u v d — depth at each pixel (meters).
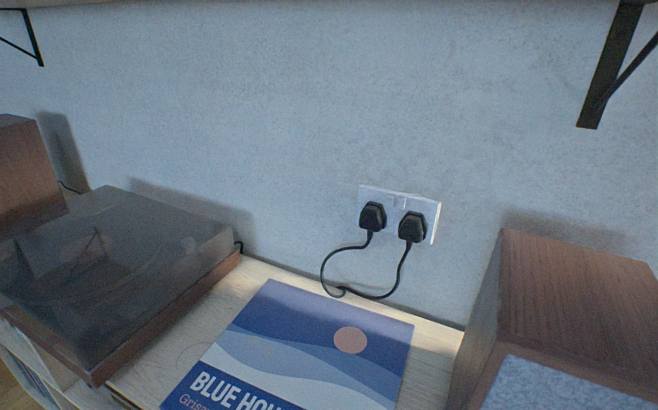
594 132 0.410
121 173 0.930
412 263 0.622
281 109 0.605
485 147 0.478
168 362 0.541
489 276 0.410
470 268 0.572
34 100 0.983
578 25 0.372
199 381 0.508
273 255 0.786
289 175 0.662
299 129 0.607
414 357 0.562
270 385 0.506
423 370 0.540
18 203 0.857
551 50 0.394
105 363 0.477
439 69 0.461
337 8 0.486
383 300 0.693
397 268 0.611
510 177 0.480
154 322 0.549
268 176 0.688
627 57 0.364
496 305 0.310
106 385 0.702
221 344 0.570
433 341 0.591
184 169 0.798
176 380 0.513
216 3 0.570
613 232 0.447
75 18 0.746
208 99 0.671
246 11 0.552
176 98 0.710
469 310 0.610
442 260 0.591
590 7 0.360
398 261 0.634
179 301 0.593
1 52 0.957
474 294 0.591
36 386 1.099
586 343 0.265
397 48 0.474
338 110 0.557
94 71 0.795
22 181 0.854
